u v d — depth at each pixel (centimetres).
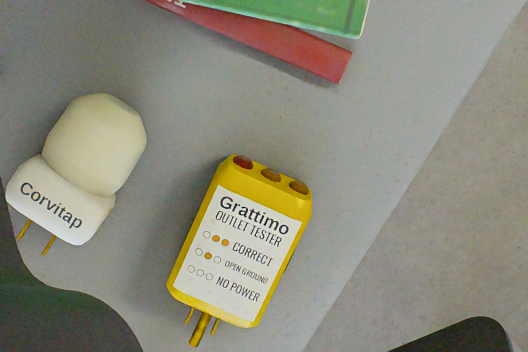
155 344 40.7
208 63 36.9
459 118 111.0
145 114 37.7
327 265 39.0
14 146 38.6
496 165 112.3
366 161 37.5
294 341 40.2
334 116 37.1
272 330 40.1
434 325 119.1
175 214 38.9
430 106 36.6
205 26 35.8
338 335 120.7
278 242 35.6
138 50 36.9
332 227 38.4
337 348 121.2
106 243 39.5
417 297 118.2
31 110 38.0
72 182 34.7
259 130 37.5
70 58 37.3
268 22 35.5
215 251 35.9
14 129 38.3
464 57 35.9
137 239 39.3
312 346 121.5
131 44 36.9
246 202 35.2
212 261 36.1
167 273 39.7
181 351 40.7
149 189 38.6
